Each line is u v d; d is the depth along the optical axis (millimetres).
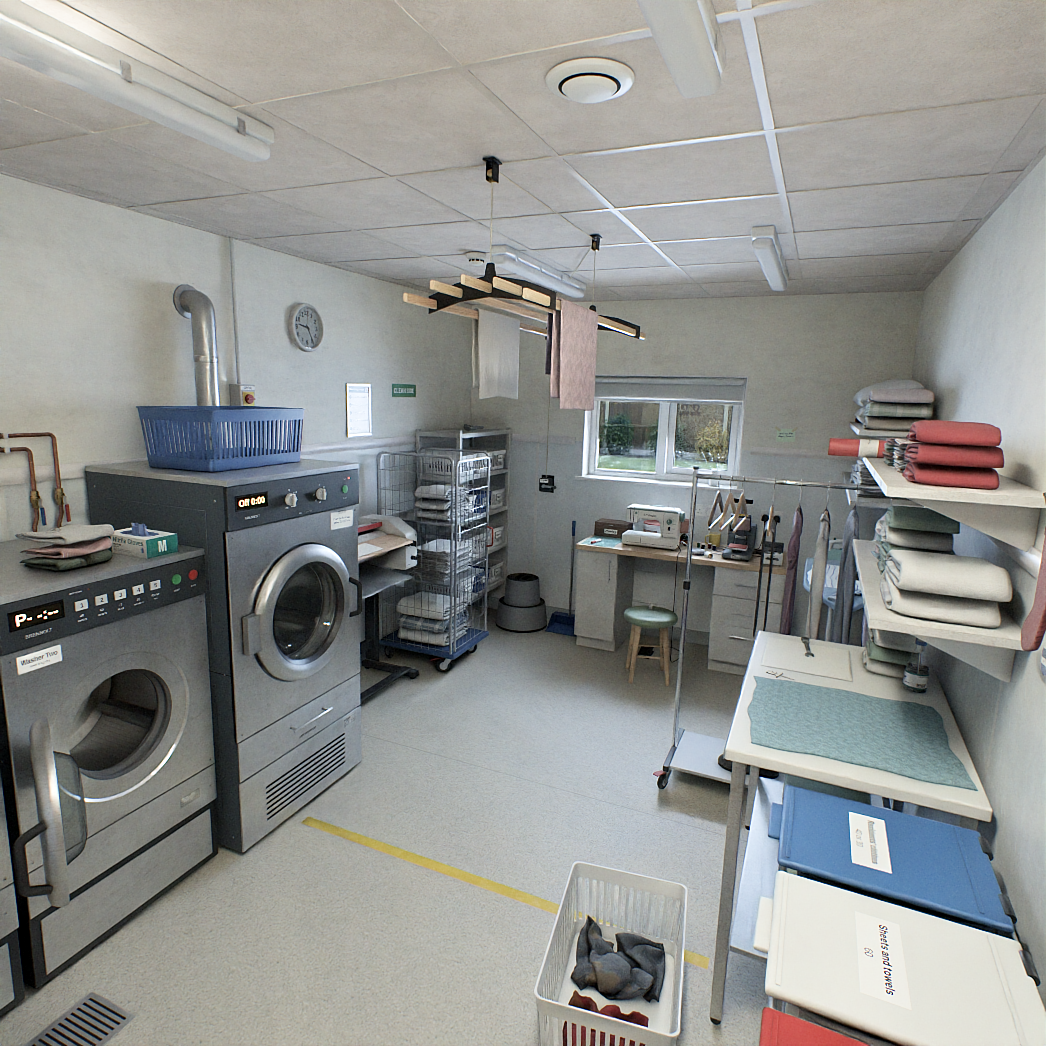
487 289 2102
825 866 1447
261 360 3517
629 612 4445
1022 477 1762
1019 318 1970
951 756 1862
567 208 2577
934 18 1257
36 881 2028
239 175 2298
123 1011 2034
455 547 4300
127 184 2449
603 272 3890
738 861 2759
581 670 4615
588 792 3203
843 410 4513
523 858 2737
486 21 1302
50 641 1988
